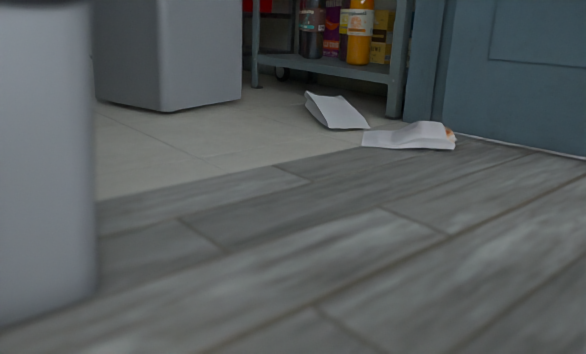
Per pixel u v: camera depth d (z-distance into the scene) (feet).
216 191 2.918
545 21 3.851
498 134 4.282
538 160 3.874
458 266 2.149
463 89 4.415
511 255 2.272
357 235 2.413
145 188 2.920
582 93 3.784
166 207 2.653
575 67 3.782
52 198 1.585
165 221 2.495
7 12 1.354
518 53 4.032
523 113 4.107
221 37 5.232
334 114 4.816
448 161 3.744
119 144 3.827
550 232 2.541
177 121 4.695
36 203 1.556
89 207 1.701
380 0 6.482
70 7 1.458
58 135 1.539
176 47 4.747
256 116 5.070
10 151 1.462
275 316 1.744
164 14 4.556
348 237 2.387
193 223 2.470
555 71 3.881
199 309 1.763
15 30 1.379
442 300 1.884
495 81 4.210
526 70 4.025
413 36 4.840
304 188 3.033
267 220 2.543
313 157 3.698
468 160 3.794
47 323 1.651
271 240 2.334
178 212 2.594
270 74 8.412
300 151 3.847
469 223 2.612
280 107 5.612
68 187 1.608
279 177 3.214
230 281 1.954
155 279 1.958
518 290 1.977
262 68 8.548
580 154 3.876
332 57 6.916
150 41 4.674
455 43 4.382
